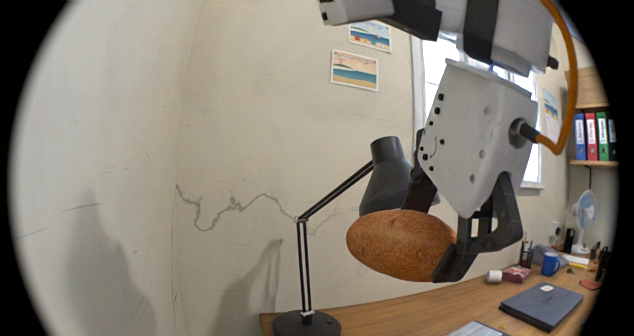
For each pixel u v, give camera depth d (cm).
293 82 68.9
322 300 74.7
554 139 117.7
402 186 38.3
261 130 67.2
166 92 42.6
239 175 66.2
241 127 65.6
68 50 10.5
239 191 66.4
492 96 13.9
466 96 16.3
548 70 117.9
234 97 64.6
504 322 56.1
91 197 17.7
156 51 31.5
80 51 12.2
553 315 47.2
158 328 35.9
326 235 73.9
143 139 32.8
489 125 14.4
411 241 21.8
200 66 61.3
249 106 65.9
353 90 74.1
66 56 10.5
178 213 61.9
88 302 14.9
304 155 70.9
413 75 79.5
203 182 63.5
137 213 31.5
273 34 66.3
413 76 79.6
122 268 24.4
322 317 65.4
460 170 17.3
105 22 14.5
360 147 75.5
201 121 62.5
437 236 21.2
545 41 10.9
